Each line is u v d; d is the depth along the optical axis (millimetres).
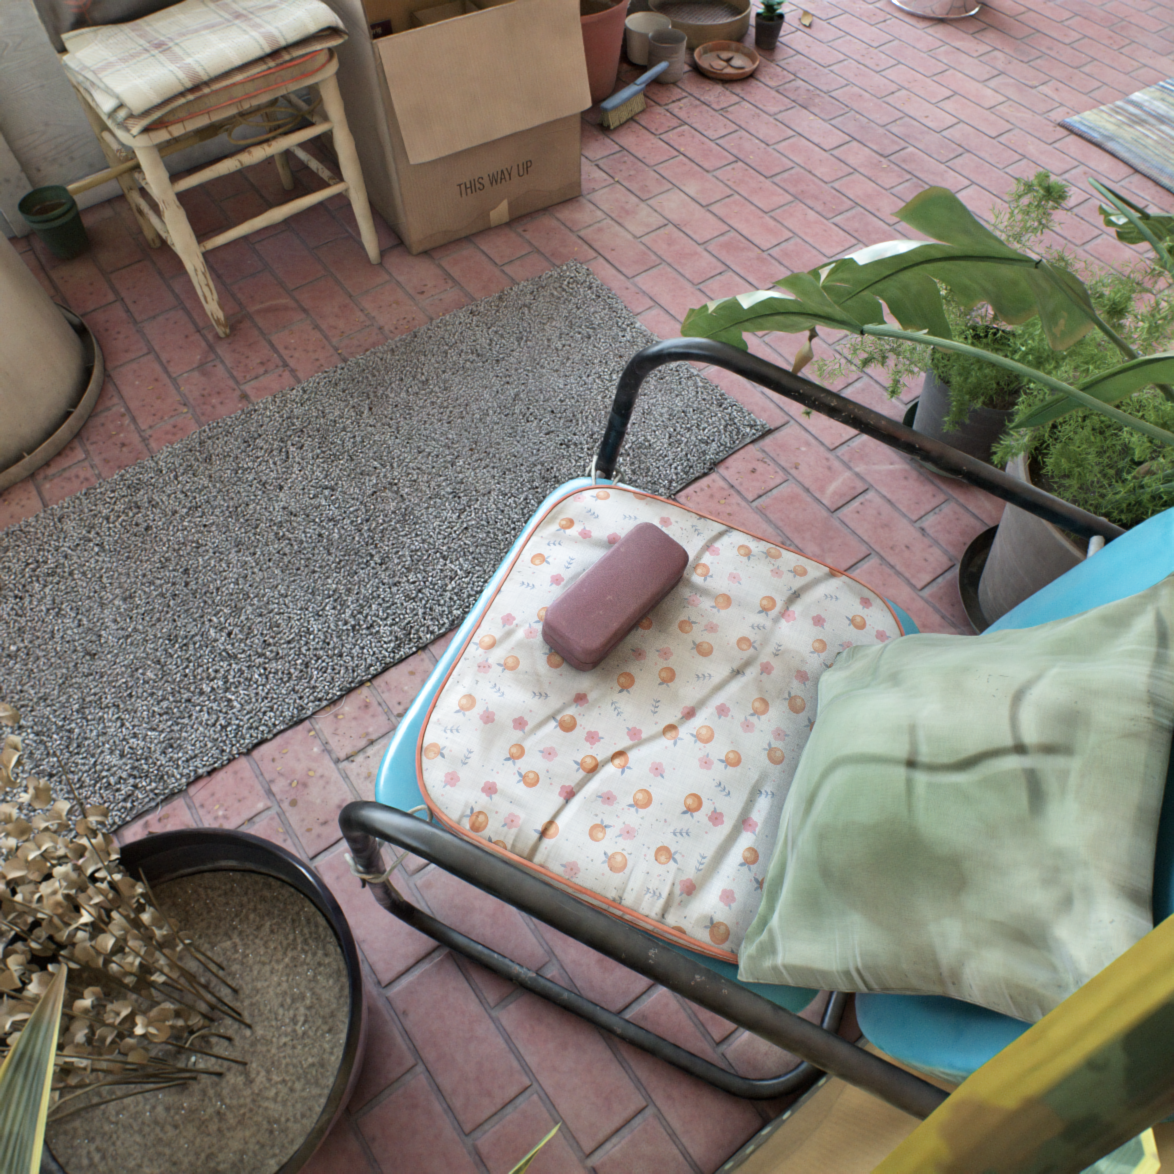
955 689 637
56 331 1624
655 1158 1020
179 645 1395
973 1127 184
